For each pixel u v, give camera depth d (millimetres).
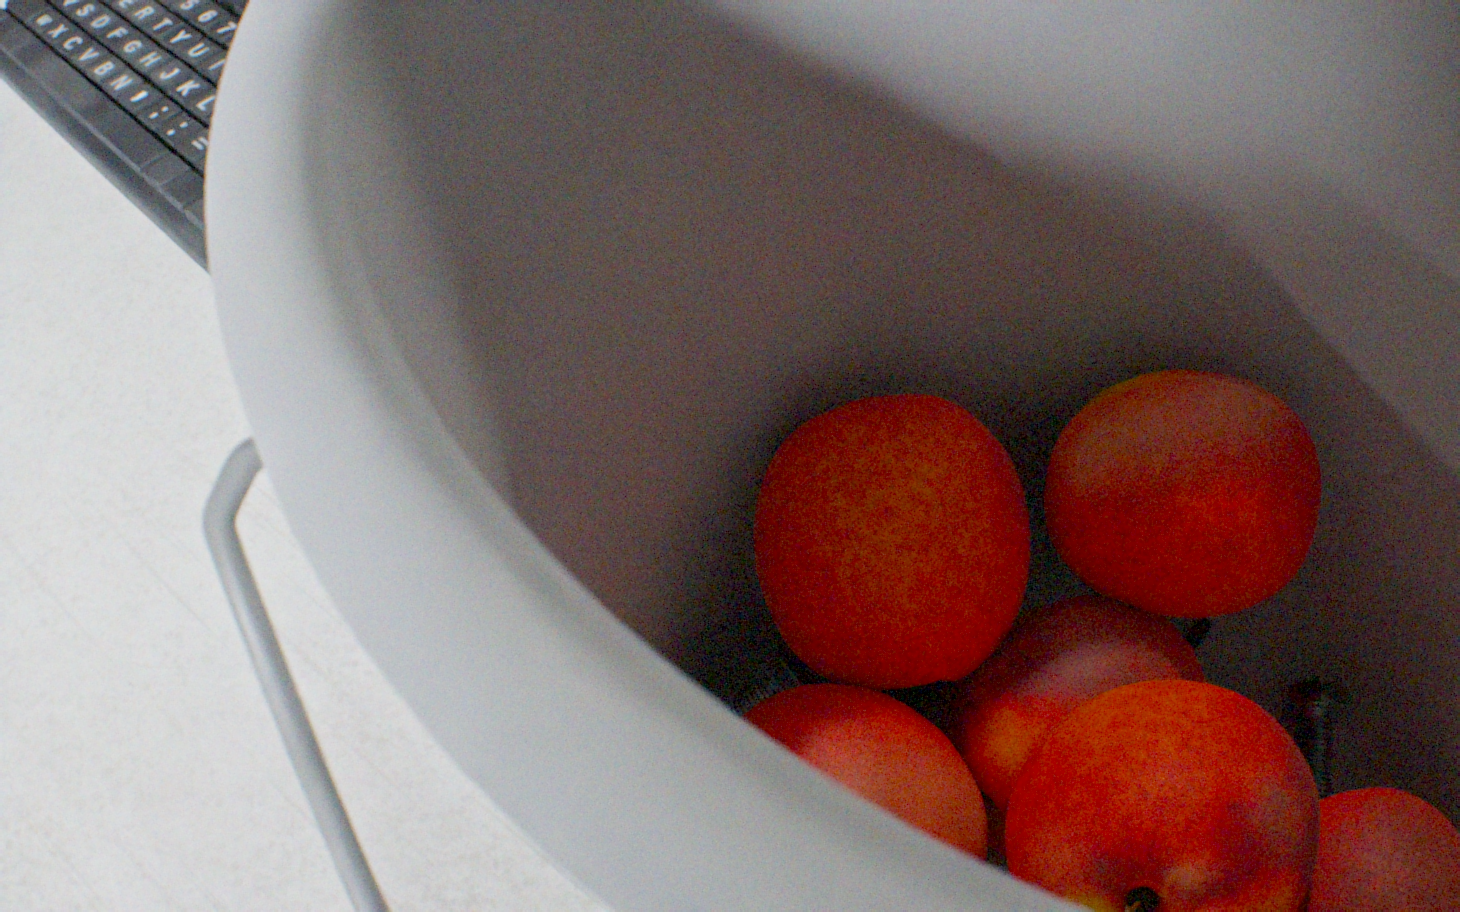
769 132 308
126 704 422
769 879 94
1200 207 348
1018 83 328
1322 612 402
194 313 535
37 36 654
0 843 388
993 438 349
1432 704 365
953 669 341
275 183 142
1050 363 390
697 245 310
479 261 226
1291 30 307
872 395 384
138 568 456
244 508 472
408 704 117
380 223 167
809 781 100
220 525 139
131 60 626
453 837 394
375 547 114
